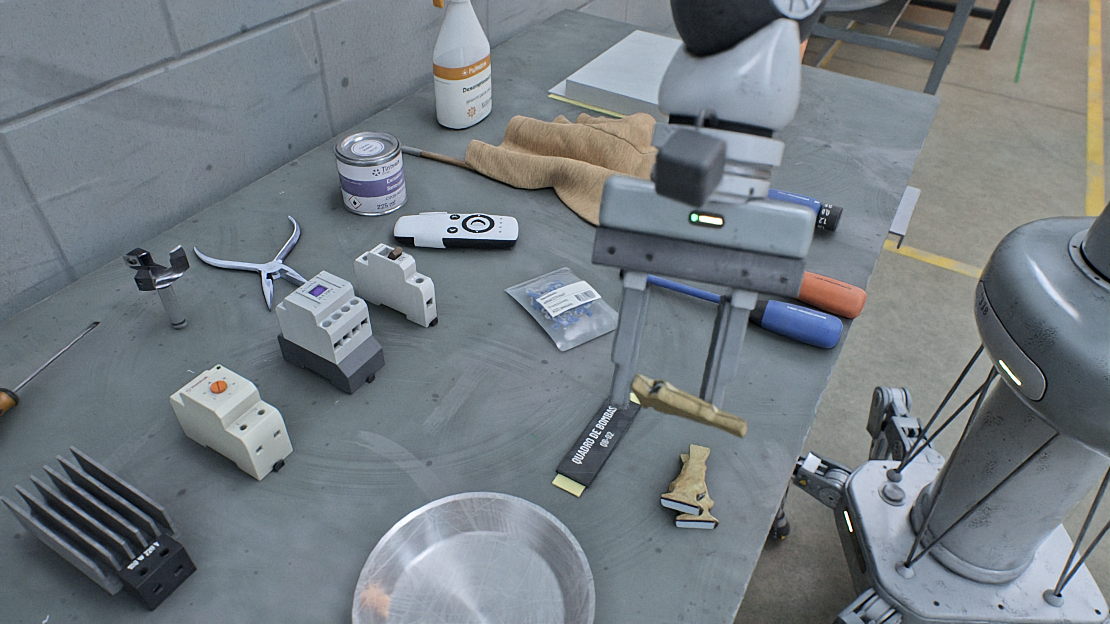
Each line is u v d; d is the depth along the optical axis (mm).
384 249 678
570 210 860
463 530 516
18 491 489
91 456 567
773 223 367
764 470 582
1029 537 1052
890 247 2308
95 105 730
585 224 839
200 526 525
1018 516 1027
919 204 2514
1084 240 848
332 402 619
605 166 913
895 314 2057
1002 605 1104
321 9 939
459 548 509
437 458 579
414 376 646
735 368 400
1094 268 828
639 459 586
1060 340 761
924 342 1971
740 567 517
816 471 1323
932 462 1333
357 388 631
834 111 1095
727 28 345
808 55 3523
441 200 866
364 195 814
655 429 610
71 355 649
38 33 662
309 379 638
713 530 539
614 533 534
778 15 337
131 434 585
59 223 741
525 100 1083
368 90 1071
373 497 549
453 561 501
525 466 576
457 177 907
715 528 540
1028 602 1110
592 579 468
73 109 713
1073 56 3653
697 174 295
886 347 1950
